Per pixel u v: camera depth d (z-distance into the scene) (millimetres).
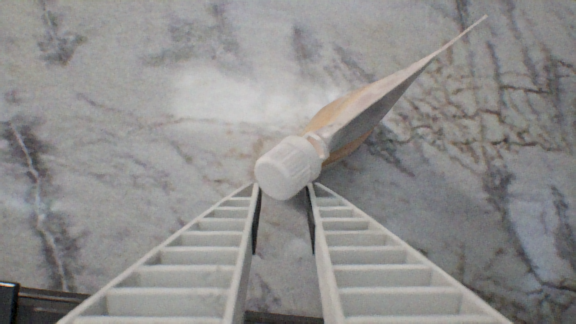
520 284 307
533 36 319
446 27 315
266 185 154
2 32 296
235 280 98
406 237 304
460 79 313
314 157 155
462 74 314
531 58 318
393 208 305
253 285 296
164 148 298
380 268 104
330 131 157
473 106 313
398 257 115
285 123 304
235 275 100
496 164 311
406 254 115
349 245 127
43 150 293
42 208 291
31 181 291
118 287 97
